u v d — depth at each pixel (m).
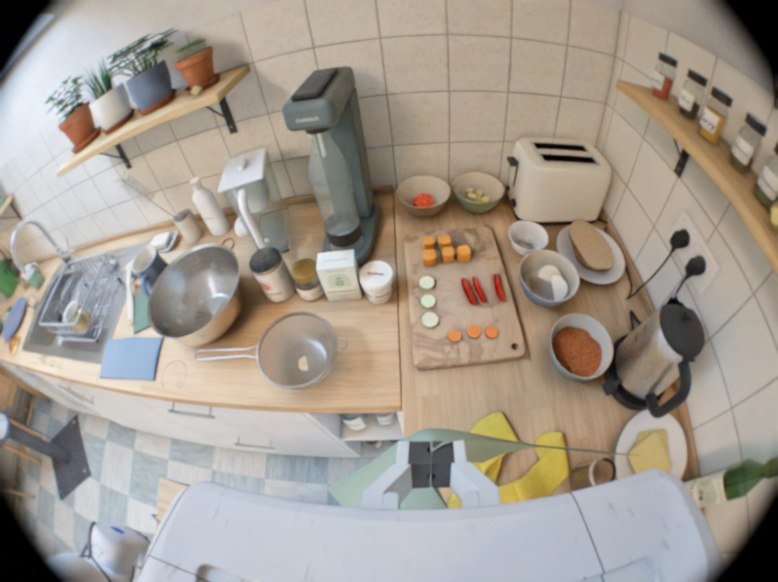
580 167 0.683
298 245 0.865
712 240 0.404
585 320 0.594
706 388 0.414
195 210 0.977
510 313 0.665
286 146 0.826
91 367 0.683
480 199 0.870
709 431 0.379
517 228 0.783
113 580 0.211
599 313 0.656
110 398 0.837
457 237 0.803
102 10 0.376
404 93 0.720
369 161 0.880
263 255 0.731
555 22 0.529
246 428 0.892
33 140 0.586
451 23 0.569
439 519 0.091
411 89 0.711
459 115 0.766
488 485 0.110
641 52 0.460
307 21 0.556
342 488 0.219
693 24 0.267
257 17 0.529
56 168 0.713
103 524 0.295
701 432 0.403
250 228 0.697
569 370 0.557
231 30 0.543
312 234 0.885
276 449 1.184
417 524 0.089
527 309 0.686
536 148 0.736
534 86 0.680
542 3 0.496
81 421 1.448
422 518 0.092
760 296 0.282
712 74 0.282
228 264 0.760
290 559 0.076
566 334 0.602
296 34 0.580
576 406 0.545
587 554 0.063
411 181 0.893
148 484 1.246
